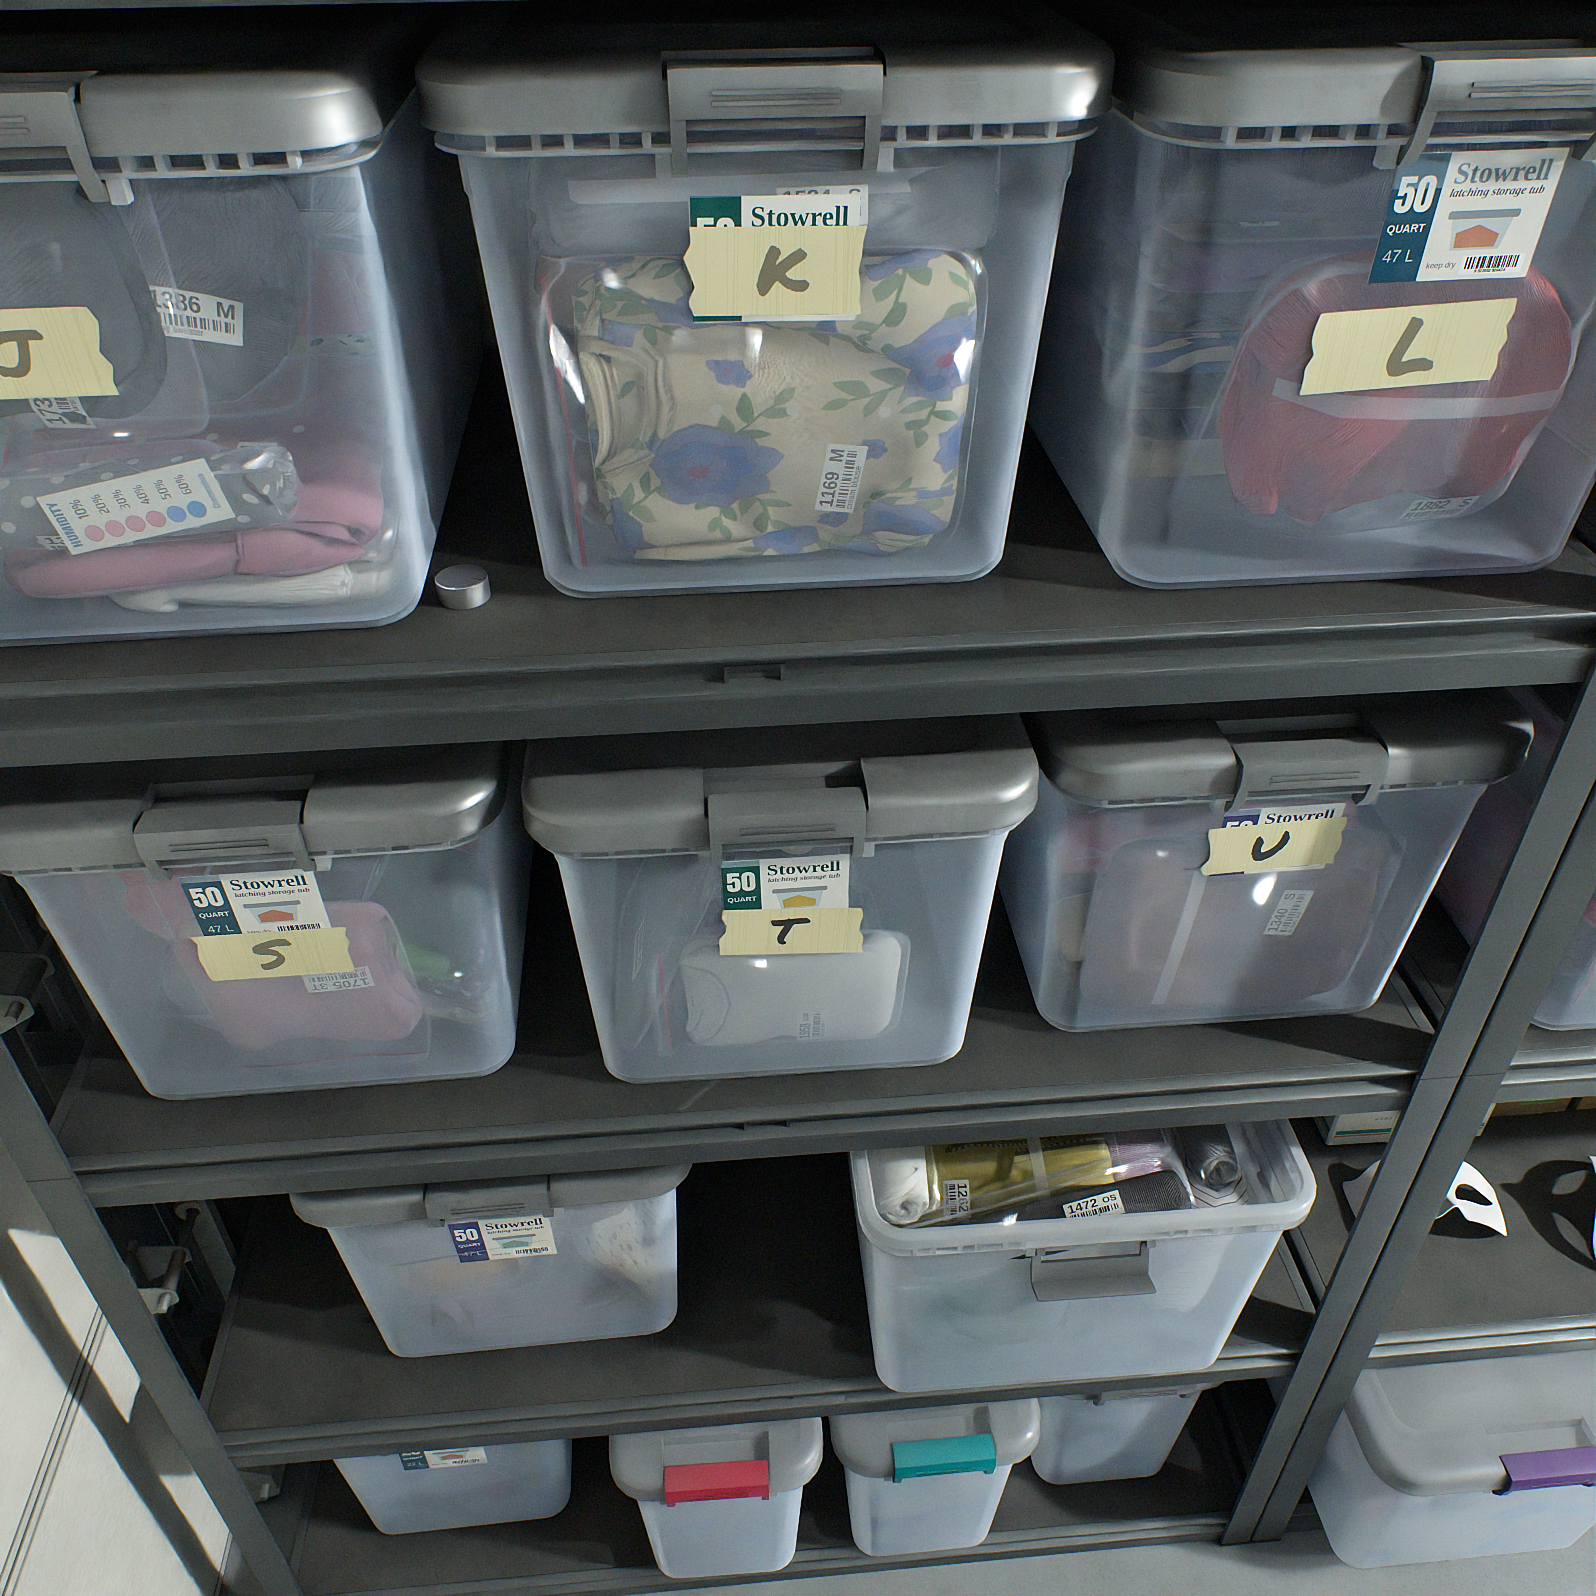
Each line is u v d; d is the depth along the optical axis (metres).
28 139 0.642
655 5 0.839
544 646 0.854
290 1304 1.488
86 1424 1.352
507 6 0.844
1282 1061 1.167
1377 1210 1.278
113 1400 1.414
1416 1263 1.519
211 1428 1.343
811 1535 1.671
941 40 0.723
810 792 0.944
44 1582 1.254
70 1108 1.136
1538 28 0.755
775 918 1.021
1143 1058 1.171
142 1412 1.481
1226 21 0.784
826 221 0.746
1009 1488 1.715
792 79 0.677
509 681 0.855
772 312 0.776
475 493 1.036
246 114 0.651
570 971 1.261
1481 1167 1.623
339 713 0.844
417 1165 1.121
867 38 0.746
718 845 0.938
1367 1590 1.673
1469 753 0.986
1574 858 1.011
